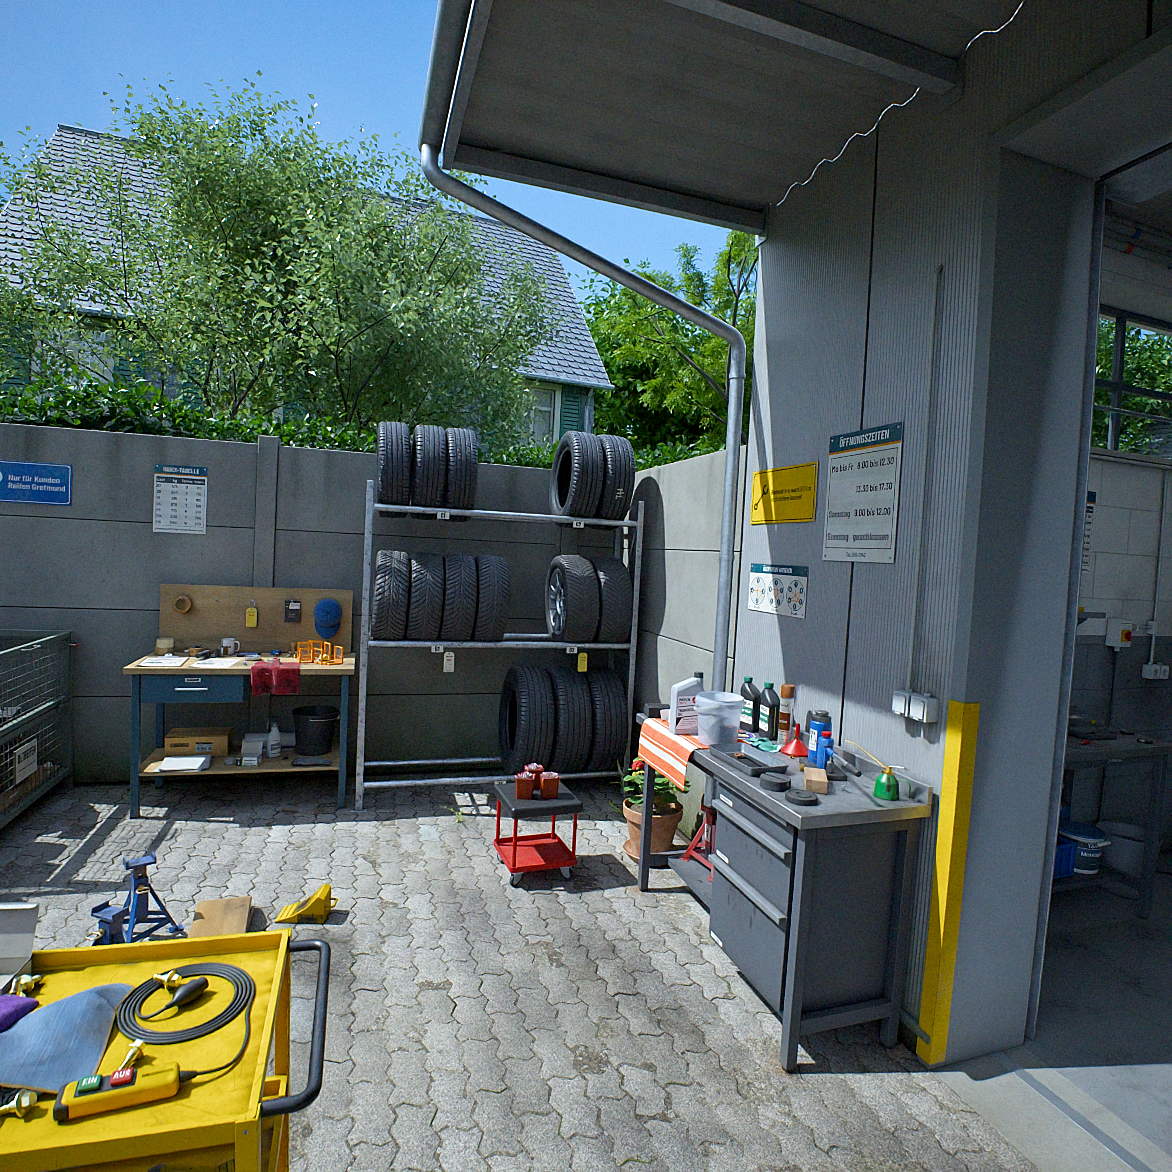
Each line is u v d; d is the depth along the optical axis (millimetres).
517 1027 2270
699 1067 2125
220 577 4346
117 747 4218
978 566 2078
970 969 2171
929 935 2170
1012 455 2096
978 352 2084
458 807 4201
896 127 2458
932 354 2246
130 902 2626
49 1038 1023
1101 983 2637
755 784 2309
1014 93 1987
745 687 3044
